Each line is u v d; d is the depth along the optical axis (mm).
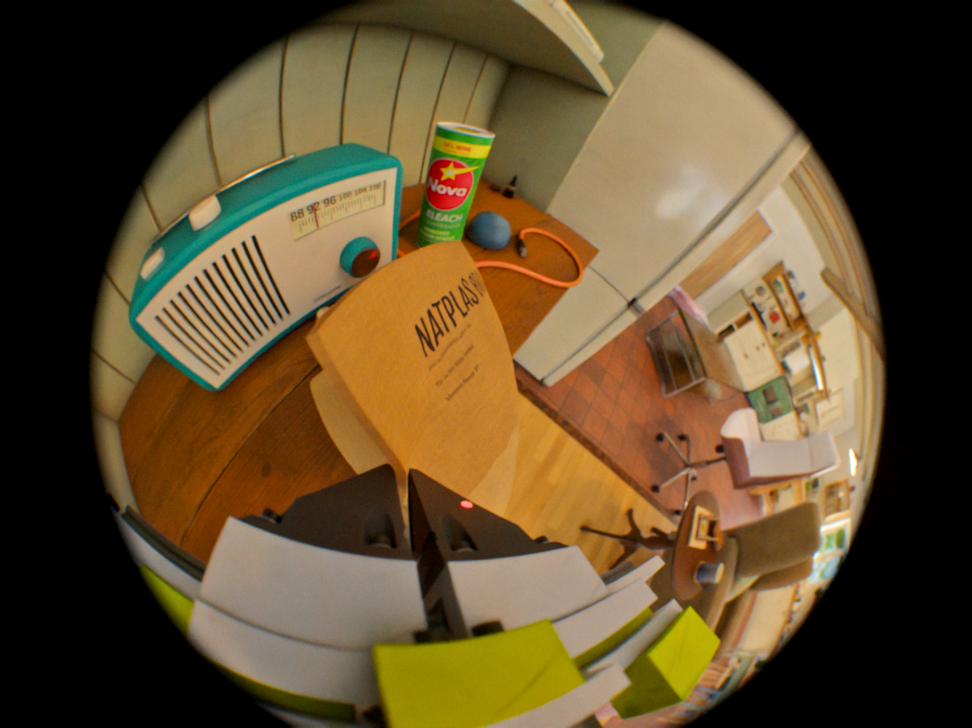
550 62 139
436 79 182
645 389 1537
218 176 82
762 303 1926
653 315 2074
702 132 185
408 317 107
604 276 656
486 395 155
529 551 55
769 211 1067
